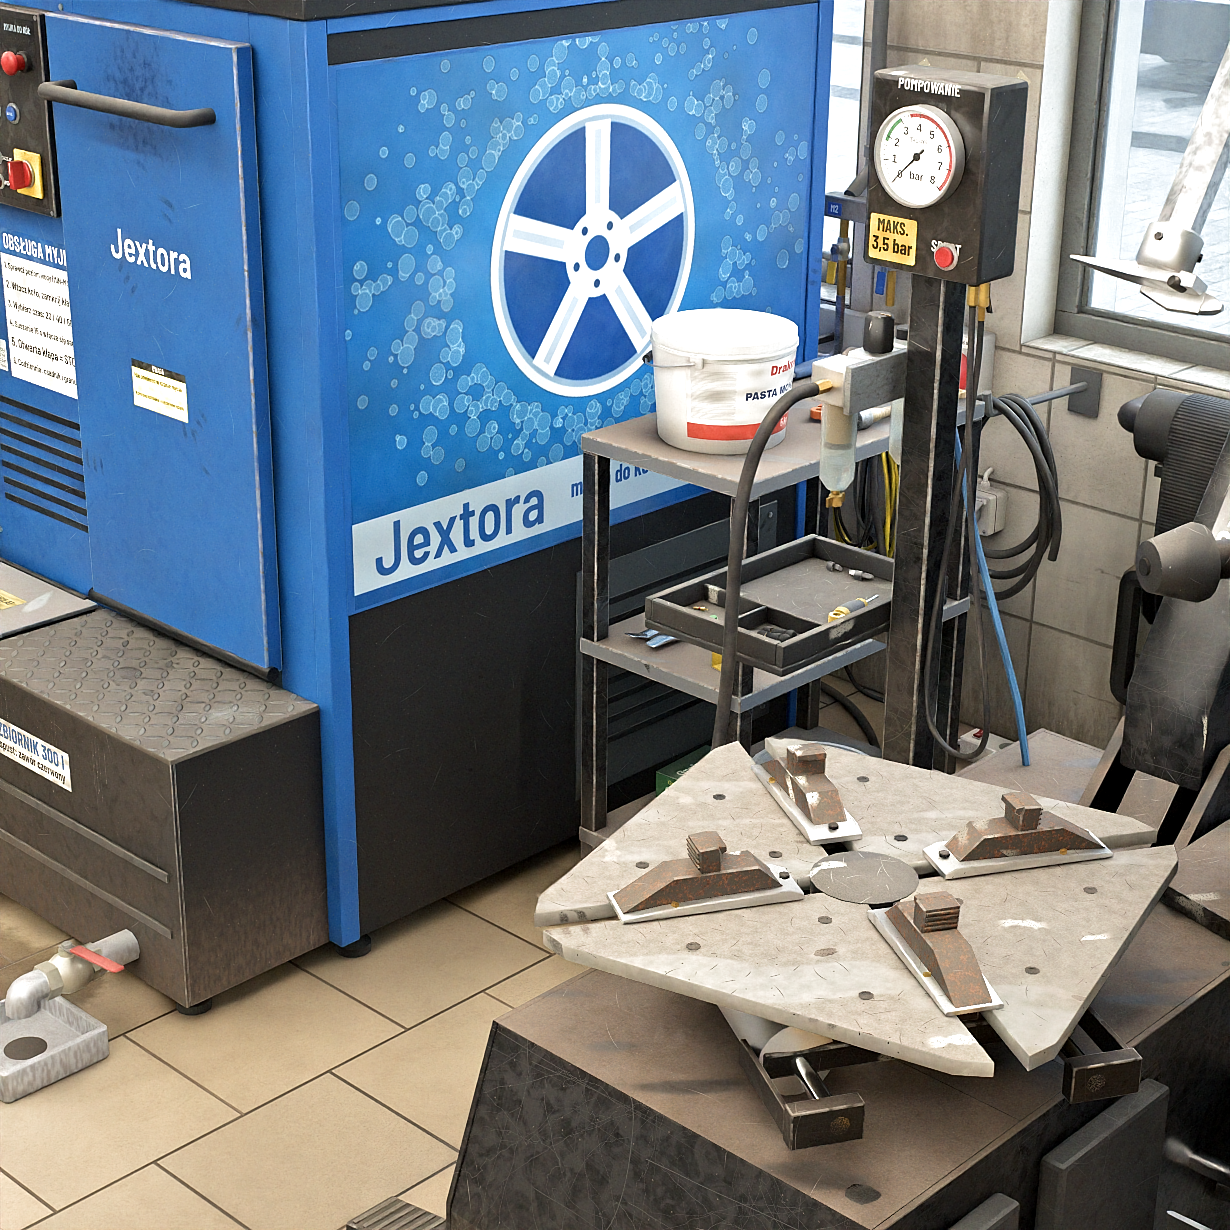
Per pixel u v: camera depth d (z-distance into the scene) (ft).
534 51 10.362
